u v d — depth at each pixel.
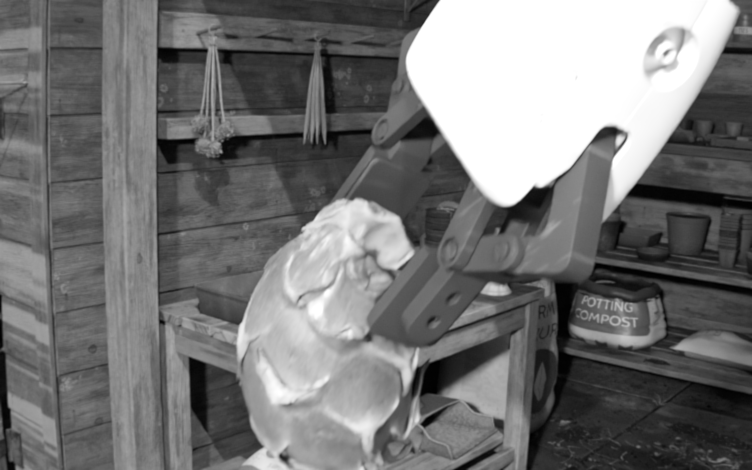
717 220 3.337
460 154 0.305
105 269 1.869
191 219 2.065
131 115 1.779
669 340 3.268
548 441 2.675
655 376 3.282
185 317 1.897
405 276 0.317
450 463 2.139
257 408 0.351
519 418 2.272
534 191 0.315
